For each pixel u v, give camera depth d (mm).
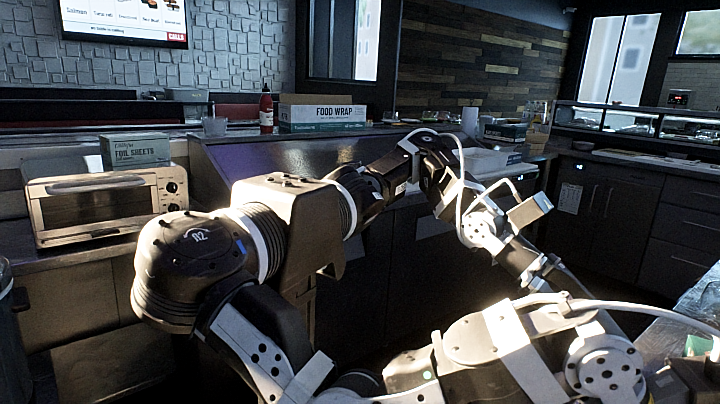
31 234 1396
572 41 7506
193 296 392
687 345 558
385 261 1813
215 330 384
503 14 6032
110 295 1860
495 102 6480
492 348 319
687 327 905
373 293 1817
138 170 1379
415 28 5011
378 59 5175
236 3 5811
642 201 2692
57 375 1575
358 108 2281
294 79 6719
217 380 1436
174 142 1855
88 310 1817
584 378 310
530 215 592
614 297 2878
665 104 6574
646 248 2737
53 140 1719
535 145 2897
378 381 403
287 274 497
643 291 2859
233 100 5902
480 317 361
